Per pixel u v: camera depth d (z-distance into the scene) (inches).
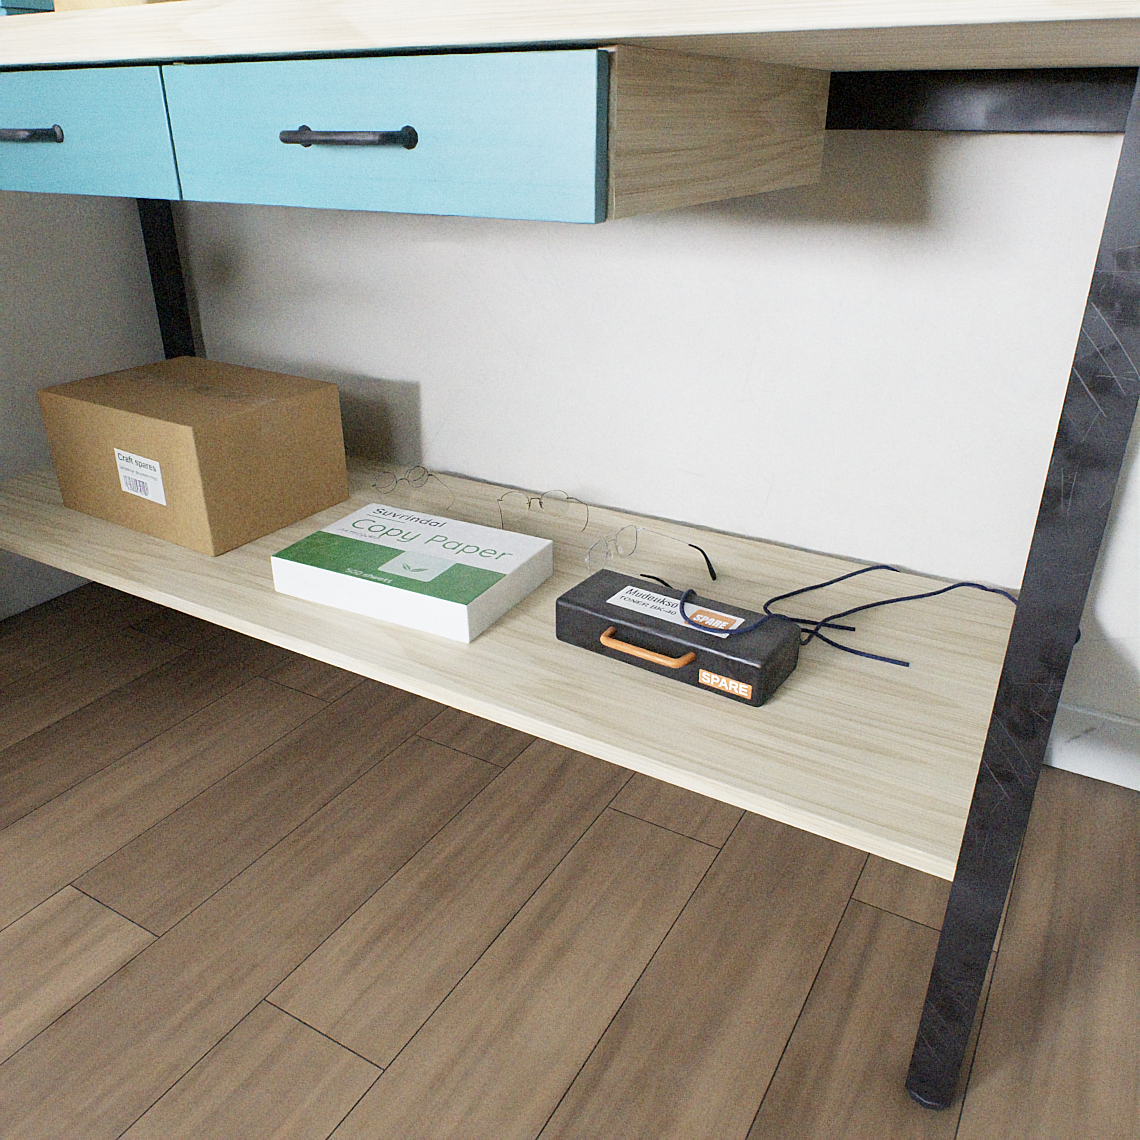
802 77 38.64
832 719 38.57
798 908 42.75
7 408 64.64
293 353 70.13
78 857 45.67
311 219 64.52
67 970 39.62
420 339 63.66
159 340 73.65
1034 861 45.43
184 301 71.18
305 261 66.19
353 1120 33.71
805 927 41.75
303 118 31.08
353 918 42.22
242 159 33.05
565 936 41.30
